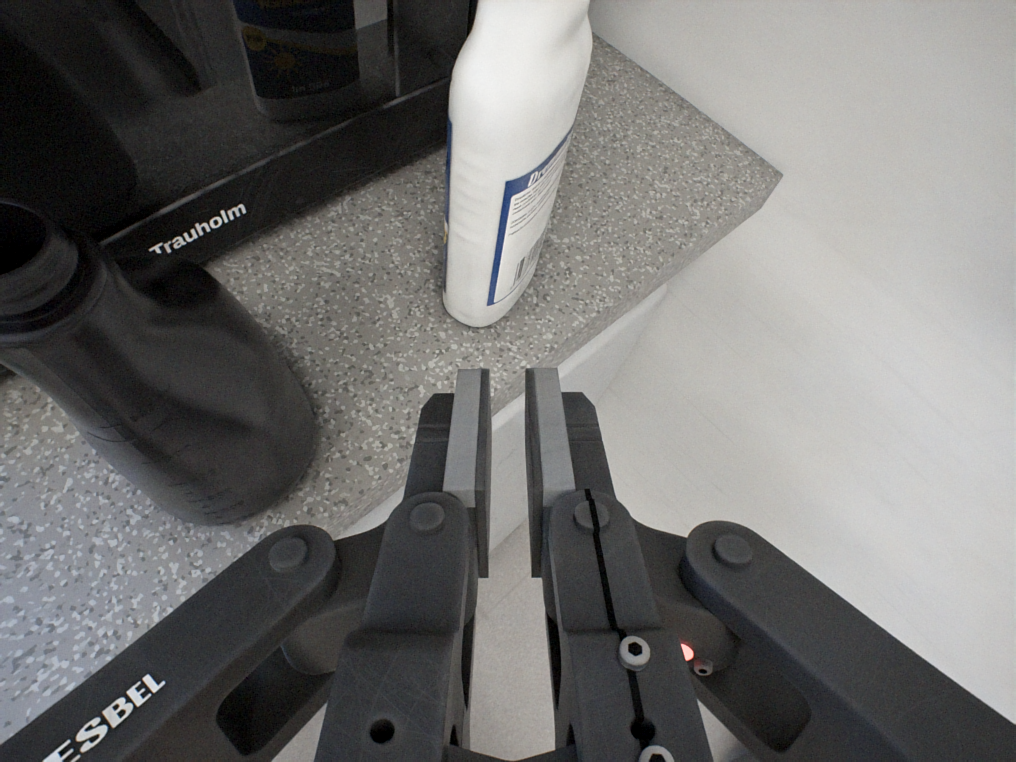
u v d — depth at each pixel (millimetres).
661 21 456
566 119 244
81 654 236
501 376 328
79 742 55
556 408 102
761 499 715
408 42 310
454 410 102
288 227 359
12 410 282
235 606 68
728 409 667
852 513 603
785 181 456
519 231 275
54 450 275
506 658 1081
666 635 60
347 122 323
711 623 74
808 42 379
